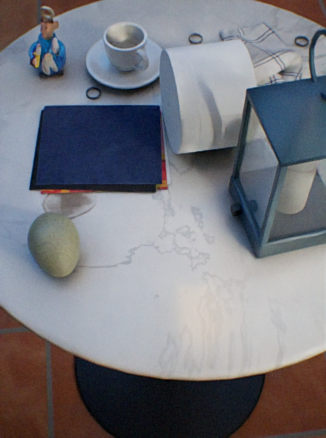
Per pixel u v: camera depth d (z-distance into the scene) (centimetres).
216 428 140.8
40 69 96.4
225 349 74.3
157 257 80.9
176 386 144.0
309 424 143.3
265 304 77.5
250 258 81.0
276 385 148.2
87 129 91.6
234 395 144.5
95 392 144.7
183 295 78.0
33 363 150.2
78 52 101.0
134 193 86.2
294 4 223.2
